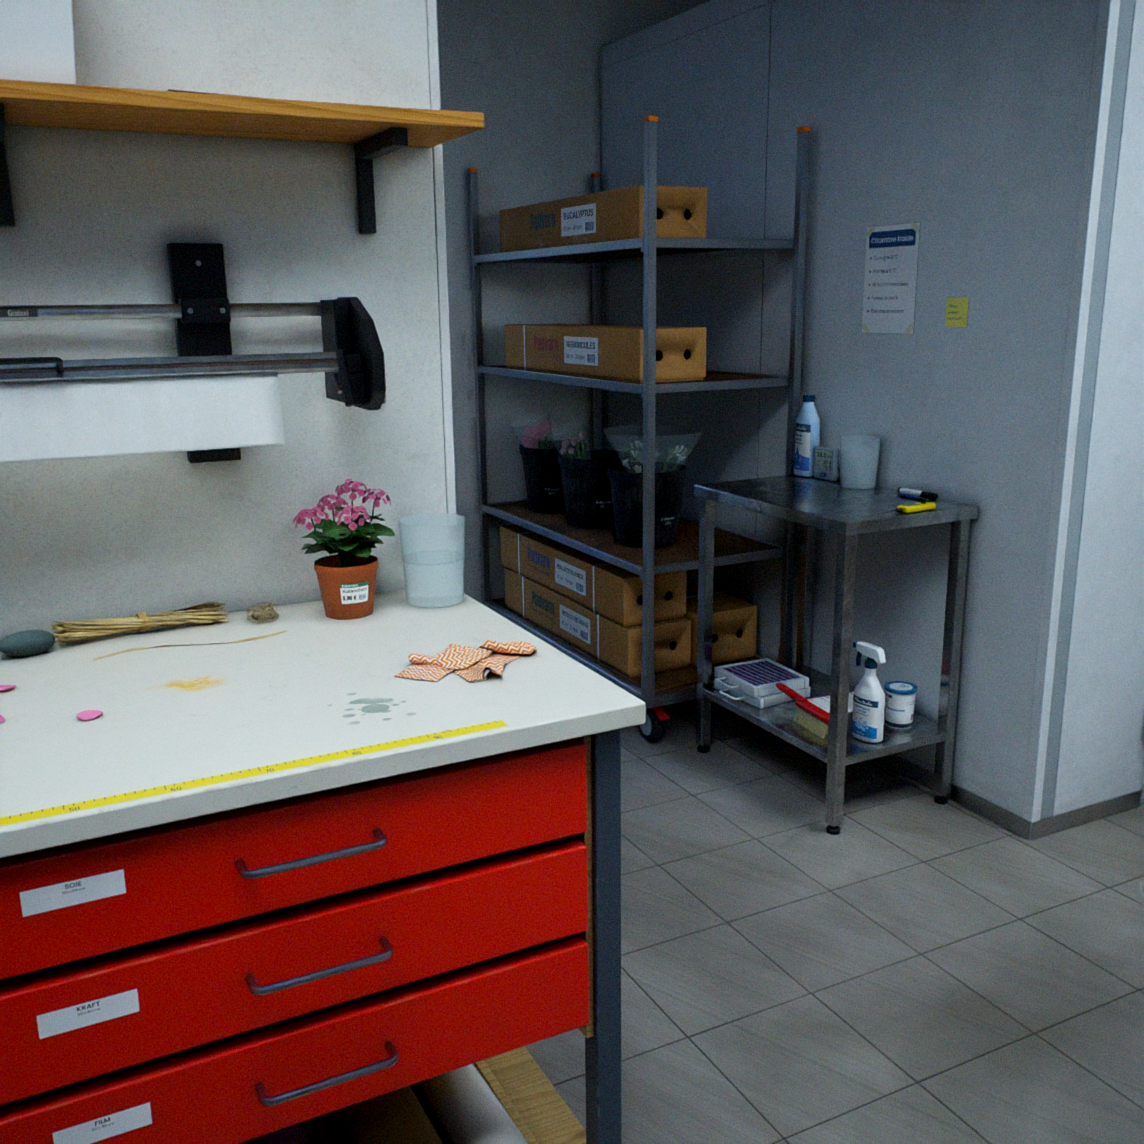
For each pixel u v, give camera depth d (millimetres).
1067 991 2307
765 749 3550
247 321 1805
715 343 3956
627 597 3625
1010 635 2919
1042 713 2858
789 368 3515
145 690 1506
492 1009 1452
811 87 3355
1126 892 2683
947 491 3056
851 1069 2082
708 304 3966
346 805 1298
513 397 4571
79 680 1550
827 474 3381
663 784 3304
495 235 4394
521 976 1462
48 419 1541
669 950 2465
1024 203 2724
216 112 1509
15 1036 1180
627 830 3022
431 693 1479
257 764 1259
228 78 1719
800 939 2502
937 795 3180
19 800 1177
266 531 1889
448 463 2013
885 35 3065
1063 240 2638
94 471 1748
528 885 1437
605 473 3988
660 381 3450
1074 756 2955
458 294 4375
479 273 4341
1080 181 2580
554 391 4650
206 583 1861
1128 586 2911
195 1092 1286
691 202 3400
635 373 3426
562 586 4021
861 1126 1939
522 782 1401
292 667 1592
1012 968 2386
